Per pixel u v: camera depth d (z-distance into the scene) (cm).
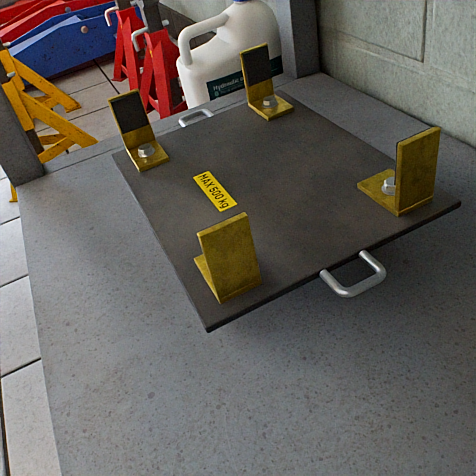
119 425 37.5
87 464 35.4
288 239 42.1
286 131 57.3
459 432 32.4
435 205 42.1
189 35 83.6
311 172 49.6
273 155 53.6
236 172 52.3
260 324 42.6
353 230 41.5
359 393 36.0
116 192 64.4
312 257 39.8
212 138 59.3
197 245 43.8
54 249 56.9
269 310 43.7
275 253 41.0
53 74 148.5
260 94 63.6
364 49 72.0
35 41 141.3
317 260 39.5
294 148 53.9
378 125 65.6
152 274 50.4
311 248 40.7
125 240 55.8
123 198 63.0
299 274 38.6
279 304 44.0
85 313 47.7
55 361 43.7
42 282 52.6
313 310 42.8
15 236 89.1
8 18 190.6
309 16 77.2
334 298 43.4
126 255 53.6
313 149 53.0
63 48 145.7
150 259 52.3
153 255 52.8
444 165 55.9
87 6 175.7
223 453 34.3
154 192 52.1
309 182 48.3
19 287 77.4
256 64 60.6
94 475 34.7
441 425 33.0
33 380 62.4
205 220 46.5
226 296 37.4
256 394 37.4
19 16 182.1
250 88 62.5
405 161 38.1
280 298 44.6
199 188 51.1
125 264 52.4
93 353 43.6
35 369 63.8
